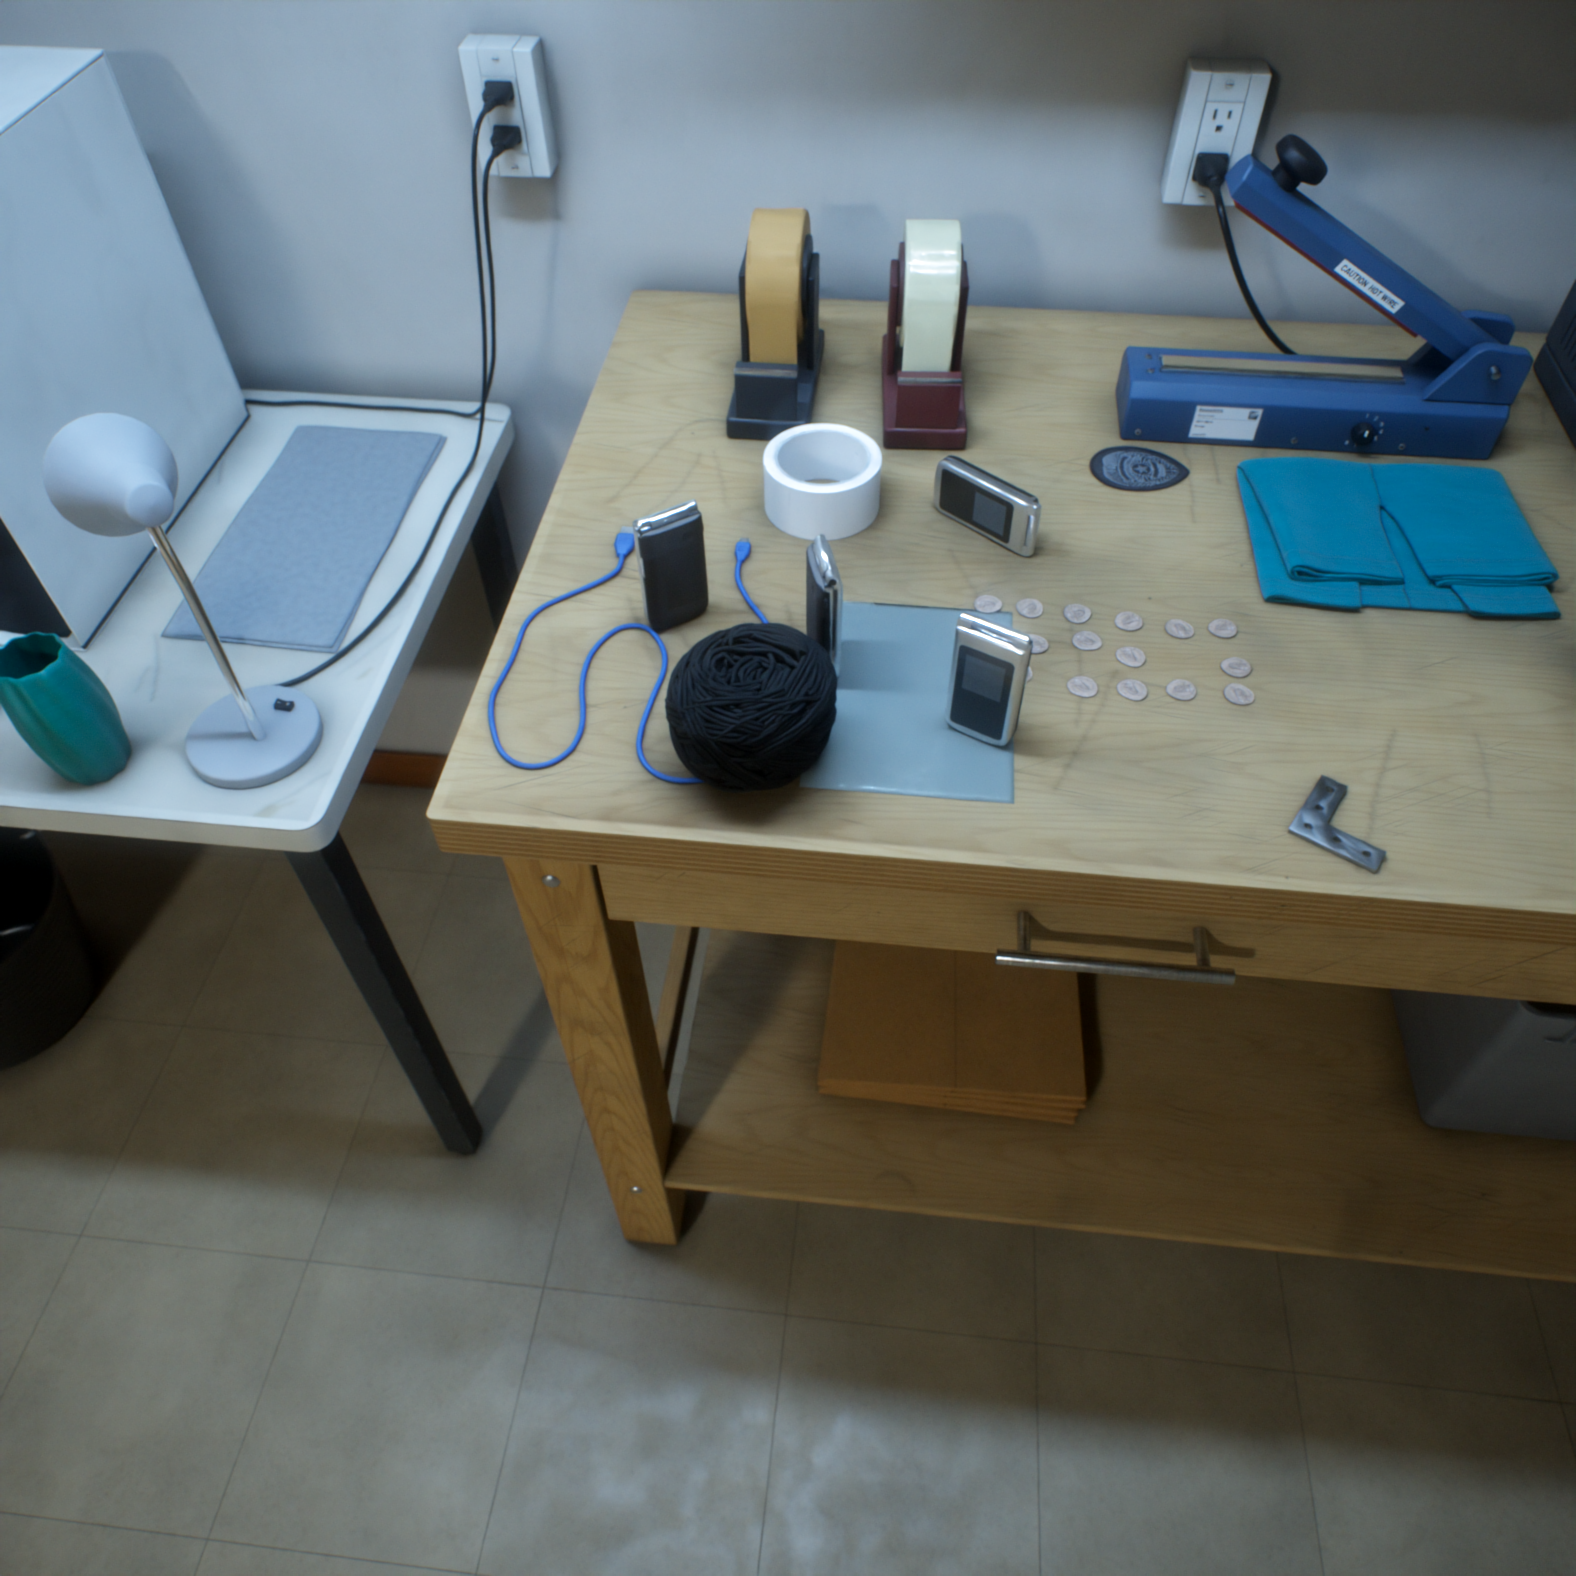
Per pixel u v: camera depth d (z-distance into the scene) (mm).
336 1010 1757
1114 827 821
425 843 1955
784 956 1554
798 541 1022
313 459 1353
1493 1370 1434
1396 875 793
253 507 1298
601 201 1248
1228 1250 1526
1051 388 1171
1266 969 911
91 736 1007
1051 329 1242
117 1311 1487
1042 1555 1316
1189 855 805
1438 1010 1357
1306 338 1227
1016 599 972
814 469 1071
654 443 1116
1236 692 901
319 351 1420
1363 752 863
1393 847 808
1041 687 908
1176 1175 1363
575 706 898
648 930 1843
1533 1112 1330
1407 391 1064
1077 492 1063
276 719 1069
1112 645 937
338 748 1075
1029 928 881
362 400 1436
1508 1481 1359
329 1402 1419
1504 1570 1304
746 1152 1384
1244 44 1077
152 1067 1700
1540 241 1177
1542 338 1224
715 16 1106
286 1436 1396
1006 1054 1416
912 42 1105
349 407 1425
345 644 1163
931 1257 1523
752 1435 1394
